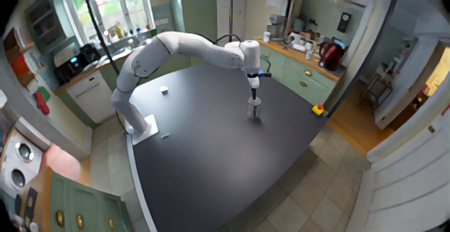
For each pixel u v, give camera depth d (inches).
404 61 45.00
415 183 12.60
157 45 12.52
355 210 31.91
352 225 27.41
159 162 22.83
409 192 13.24
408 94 37.70
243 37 89.98
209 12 63.33
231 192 19.83
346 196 38.06
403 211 11.85
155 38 12.24
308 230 31.95
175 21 67.78
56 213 7.72
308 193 41.50
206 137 27.36
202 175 21.72
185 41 14.98
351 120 68.85
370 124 66.47
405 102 40.84
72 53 33.86
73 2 24.46
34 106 16.61
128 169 45.72
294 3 115.05
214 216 17.05
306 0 122.35
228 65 16.95
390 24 56.72
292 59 46.36
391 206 17.16
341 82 49.66
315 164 49.83
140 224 31.79
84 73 39.92
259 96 37.36
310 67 41.61
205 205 18.19
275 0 53.57
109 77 50.91
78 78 37.68
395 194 18.45
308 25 143.18
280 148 25.73
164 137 26.58
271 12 60.46
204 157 24.18
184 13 55.44
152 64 13.94
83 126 49.87
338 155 52.04
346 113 73.47
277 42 53.49
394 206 16.05
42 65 18.62
